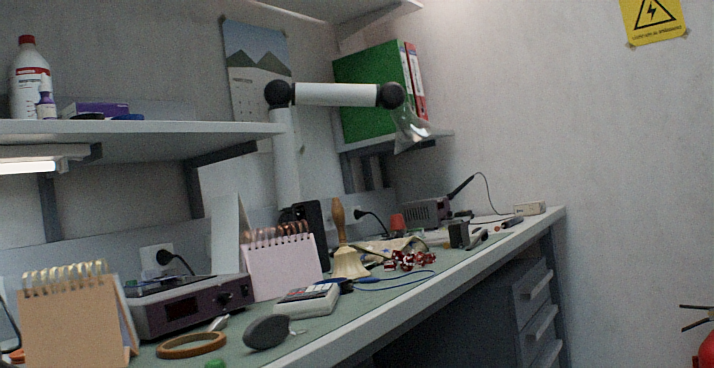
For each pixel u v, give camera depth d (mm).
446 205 1827
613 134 1708
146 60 1276
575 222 1801
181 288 780
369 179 2030
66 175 1053
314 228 1163
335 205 994
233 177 1478
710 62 1513
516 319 1410
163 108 1263
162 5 1341
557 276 1757
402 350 1617
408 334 1602
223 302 790
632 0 1631
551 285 1769
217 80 1479
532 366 1478
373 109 1832
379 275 996
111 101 1139
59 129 725
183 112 1316
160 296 722
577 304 1811
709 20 1502
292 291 813
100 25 1171
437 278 869
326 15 1901
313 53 1902
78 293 591
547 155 1843
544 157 1849
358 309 727
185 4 1412
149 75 1279
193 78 1403
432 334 1556
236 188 1481
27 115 884
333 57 2009
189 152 1207
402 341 1615
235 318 797
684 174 1585
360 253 1176
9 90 889
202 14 1463
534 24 1831
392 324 713
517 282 1456
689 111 1563
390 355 1643
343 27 2021
